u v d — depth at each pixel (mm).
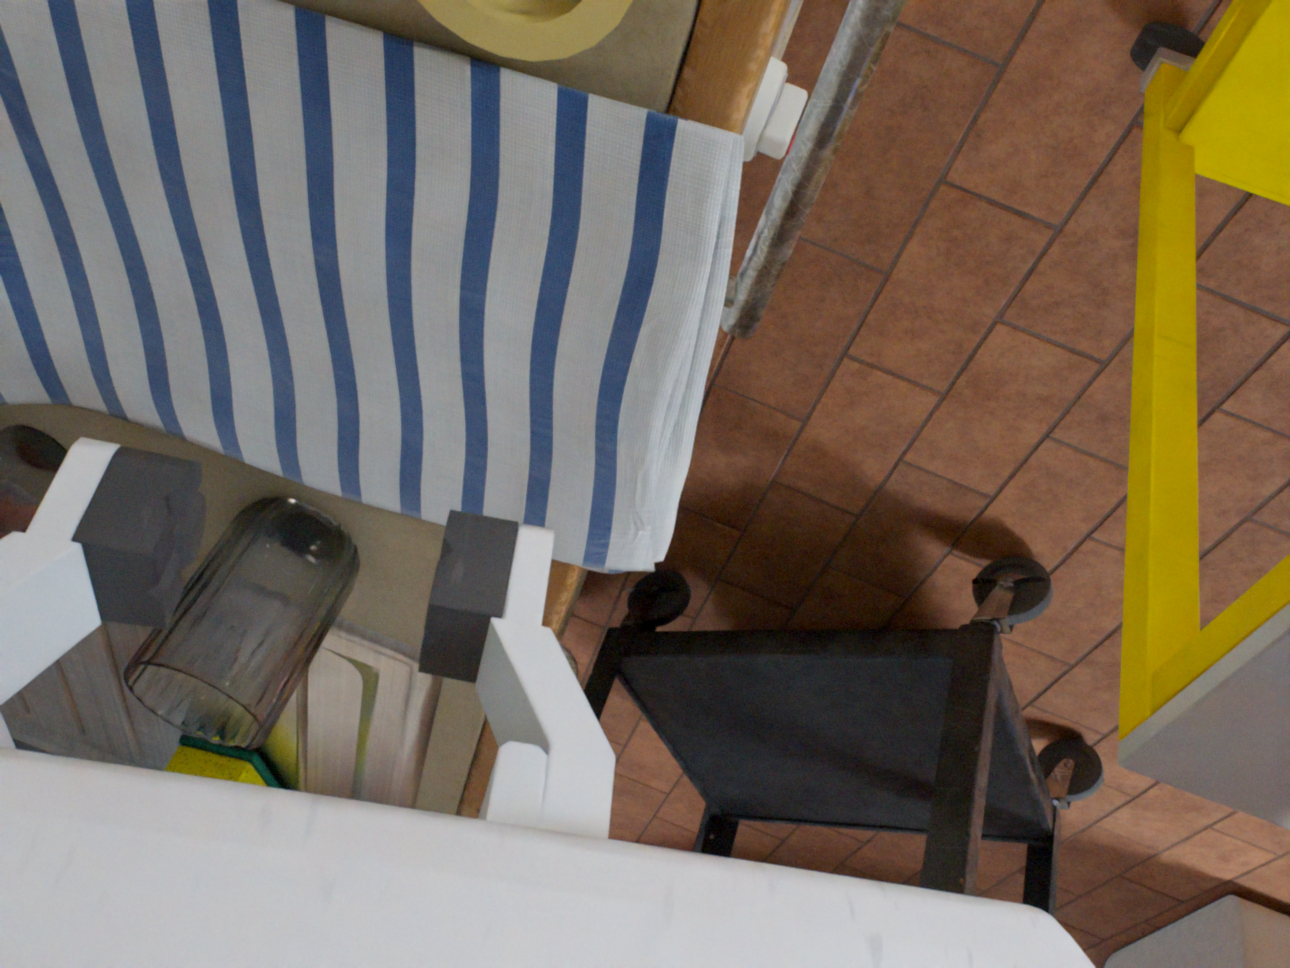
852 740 1928
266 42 340
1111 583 1745
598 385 406
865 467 1710
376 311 412
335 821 114
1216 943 2287
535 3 301
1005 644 1932
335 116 352
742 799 2211
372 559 553
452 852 115
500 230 367
